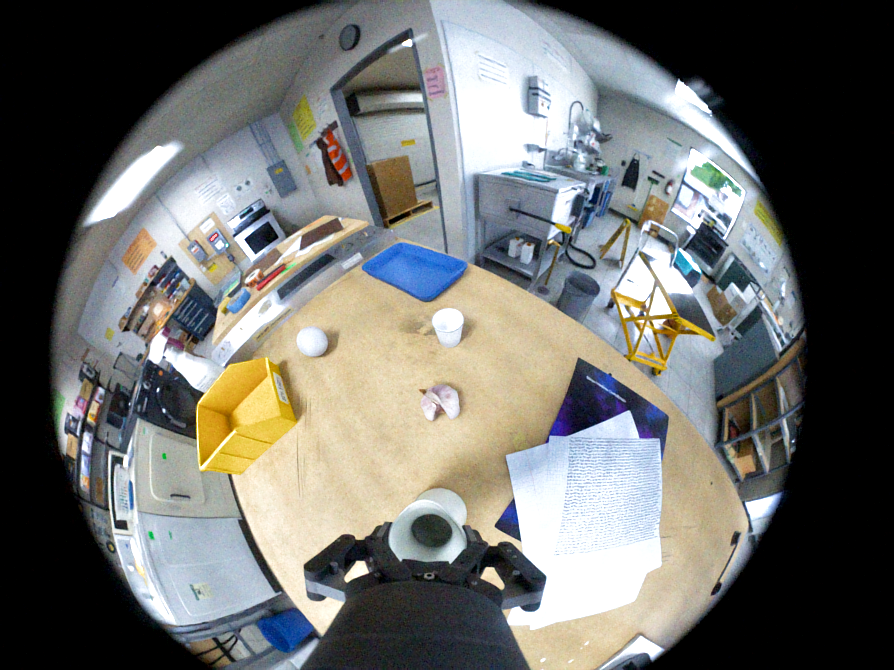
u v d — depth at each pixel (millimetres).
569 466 216
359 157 1448
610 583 95
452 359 336
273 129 1286
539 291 1515
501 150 992
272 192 2216
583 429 238
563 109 789
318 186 2454
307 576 54
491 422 274
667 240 1855
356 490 248
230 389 316
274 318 445
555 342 321
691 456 142
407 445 276
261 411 334
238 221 1985
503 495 219
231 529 668
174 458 588
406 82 1454
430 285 435
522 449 245
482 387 303
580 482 200
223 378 291
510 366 313
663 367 838
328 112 917
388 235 548
